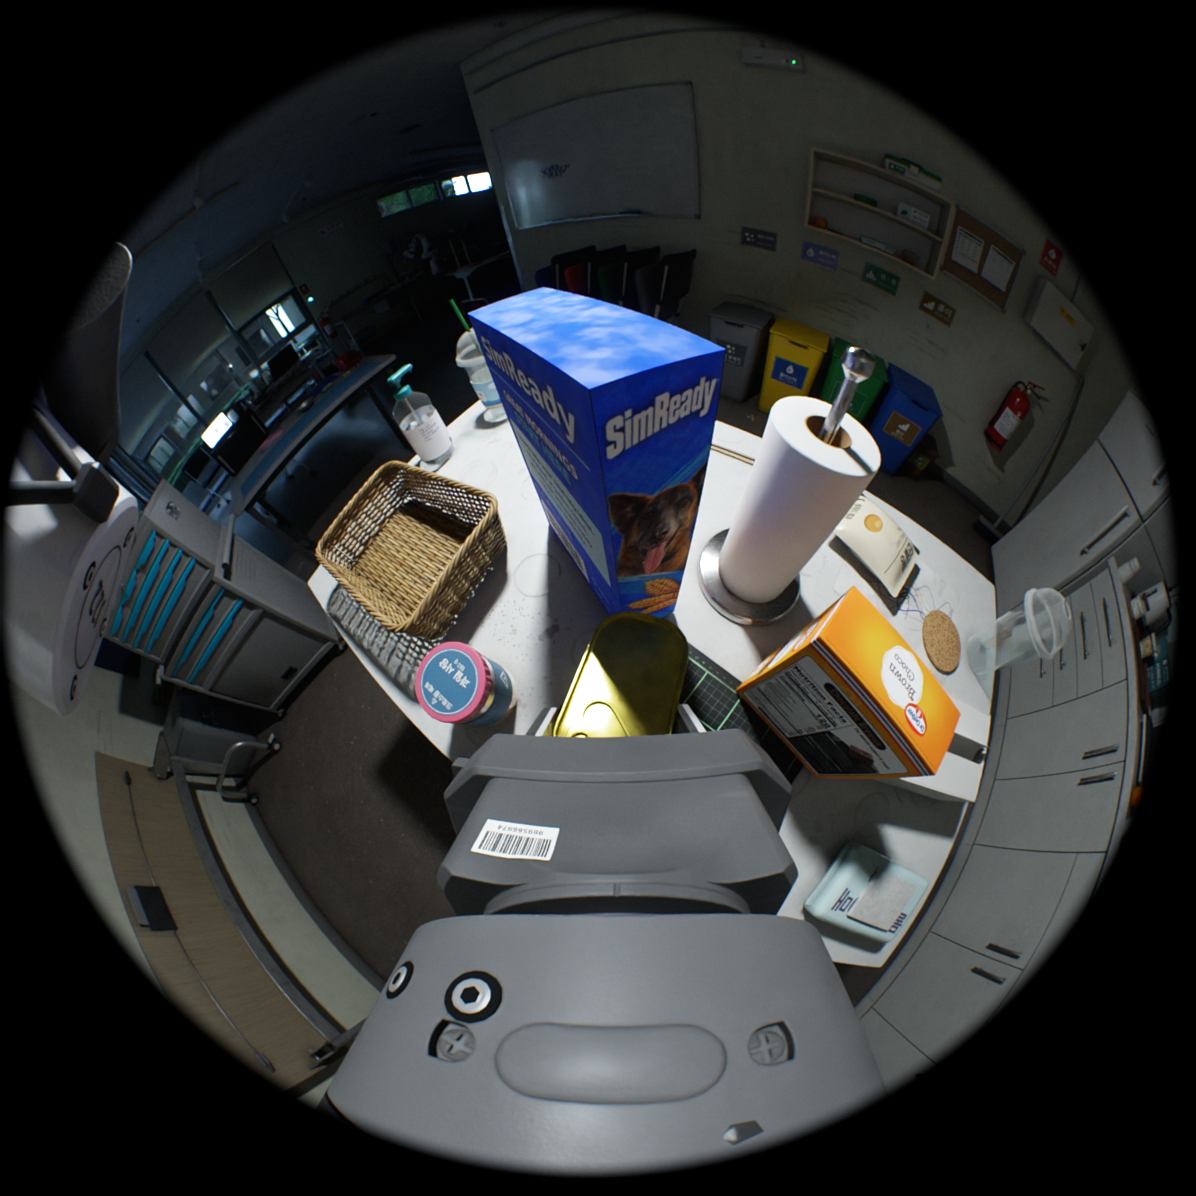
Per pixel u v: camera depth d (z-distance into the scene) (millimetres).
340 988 359
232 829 671
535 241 1490
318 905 710
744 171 567
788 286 1071
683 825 65
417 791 979
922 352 828
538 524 477
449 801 91
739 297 1306
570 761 94
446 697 285
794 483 202
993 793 456
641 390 116
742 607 371
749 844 54
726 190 723
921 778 195
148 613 428
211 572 626
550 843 61
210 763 686
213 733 812
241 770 982
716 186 723
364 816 936
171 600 510
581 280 1361
